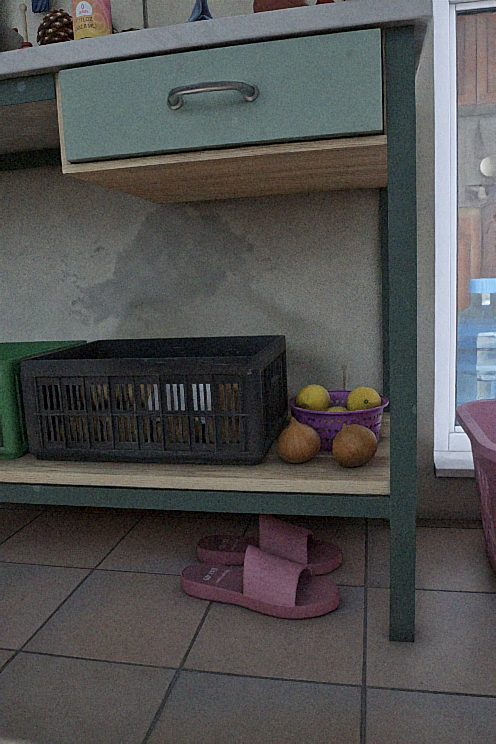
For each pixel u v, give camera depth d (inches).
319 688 29.16
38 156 48.98
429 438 47.41
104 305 51.18
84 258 50.81
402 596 32.04
